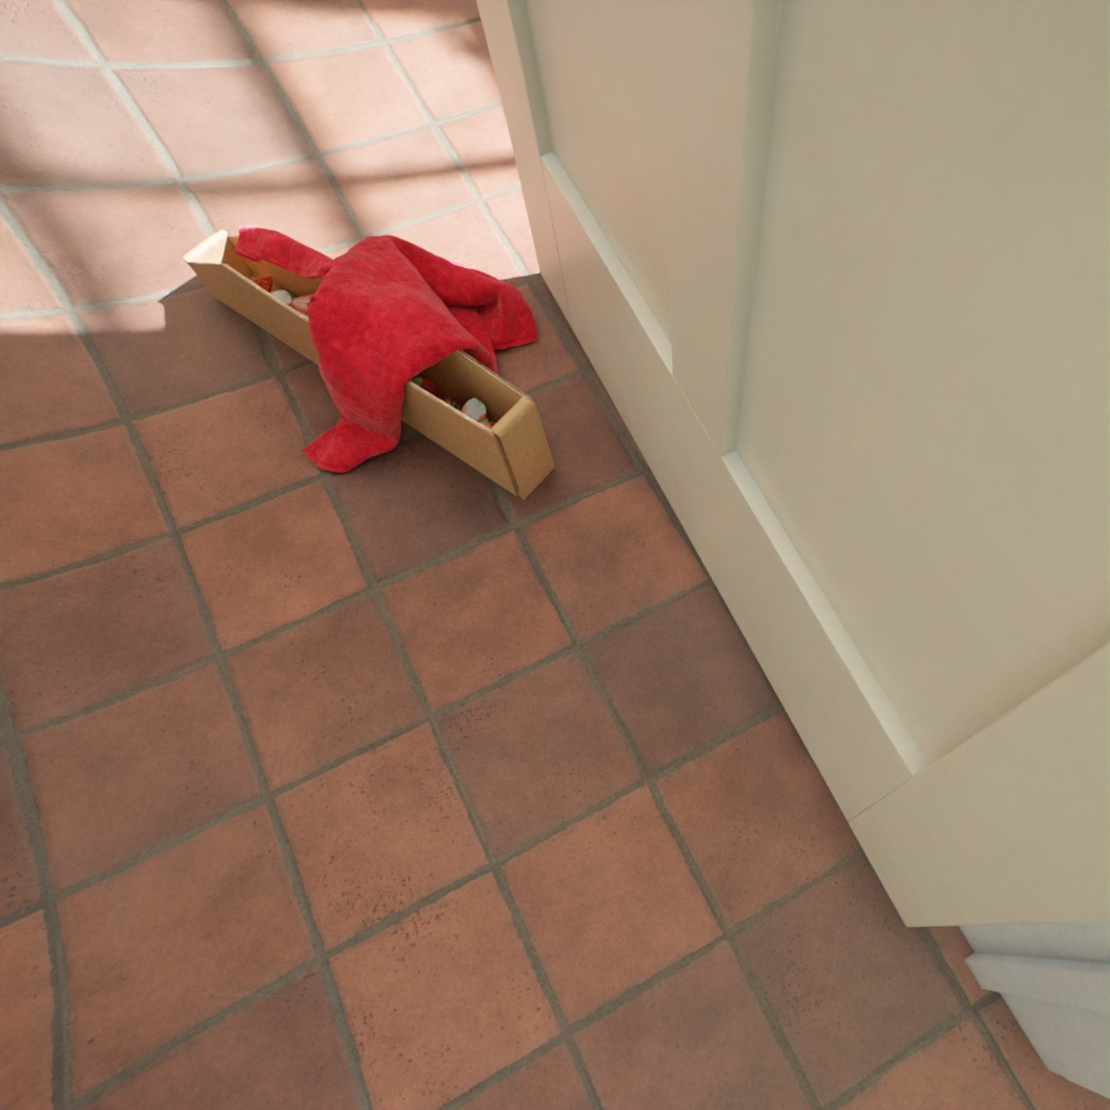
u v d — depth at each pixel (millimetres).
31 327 921
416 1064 656
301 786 739
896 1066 671
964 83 254
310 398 908
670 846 732
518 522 857
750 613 742
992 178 259
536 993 680
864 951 705
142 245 977
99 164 1015
